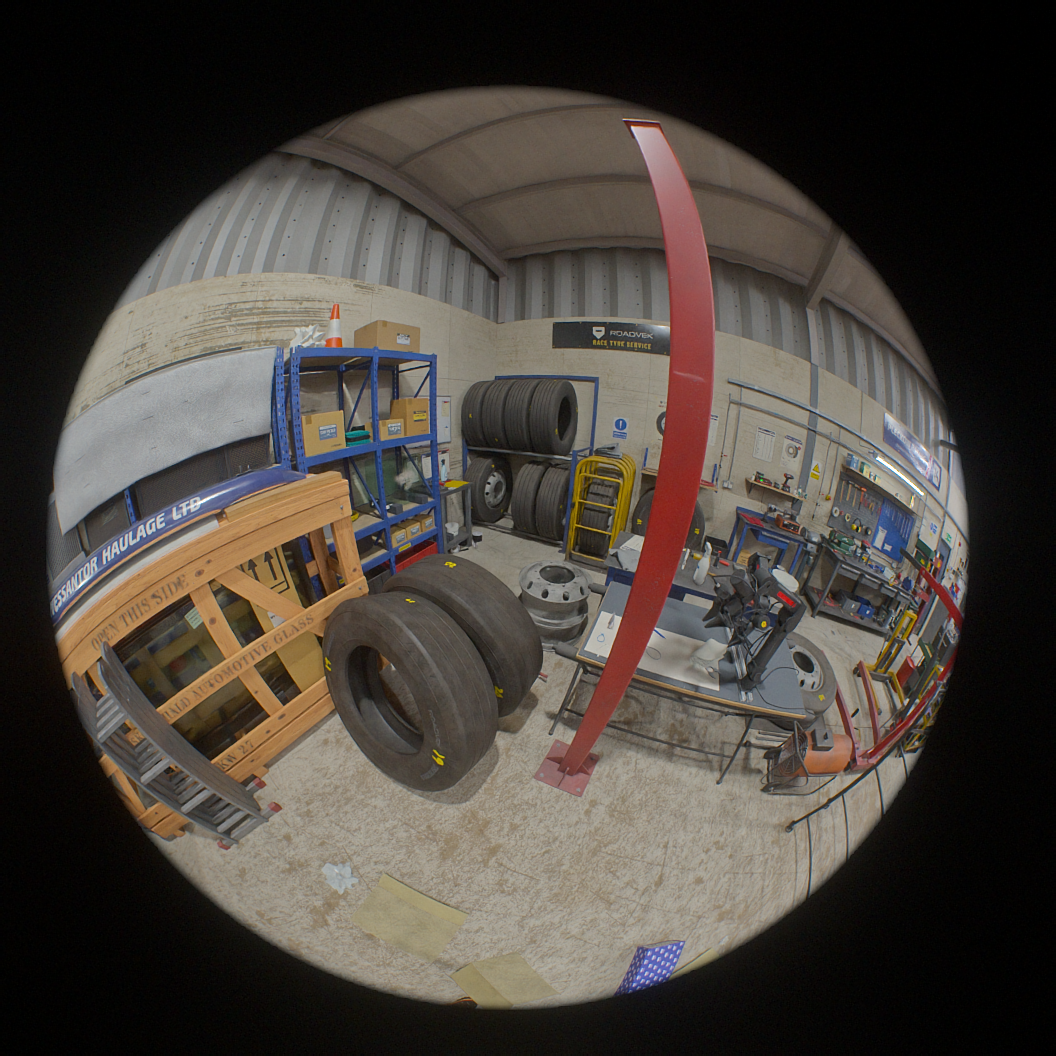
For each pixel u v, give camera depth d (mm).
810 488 2245
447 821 991
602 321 2919
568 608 2011
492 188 1426
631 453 3528
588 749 1057
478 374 3680
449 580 1266
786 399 2022
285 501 1009
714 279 1840
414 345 2063
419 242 1910
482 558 3505
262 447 1306
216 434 904
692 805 930
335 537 1345
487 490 4036
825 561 2337
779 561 2765
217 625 781
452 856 804
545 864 775
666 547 605
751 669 784
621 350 2995
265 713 1316
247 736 862
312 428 1519
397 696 1718
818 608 2119
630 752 1357
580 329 3105
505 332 3628
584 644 1173
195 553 653
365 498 2733
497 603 1271
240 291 802
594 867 726
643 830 875
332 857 622
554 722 1525
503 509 4552
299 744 1208
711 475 3050
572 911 490
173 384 528
